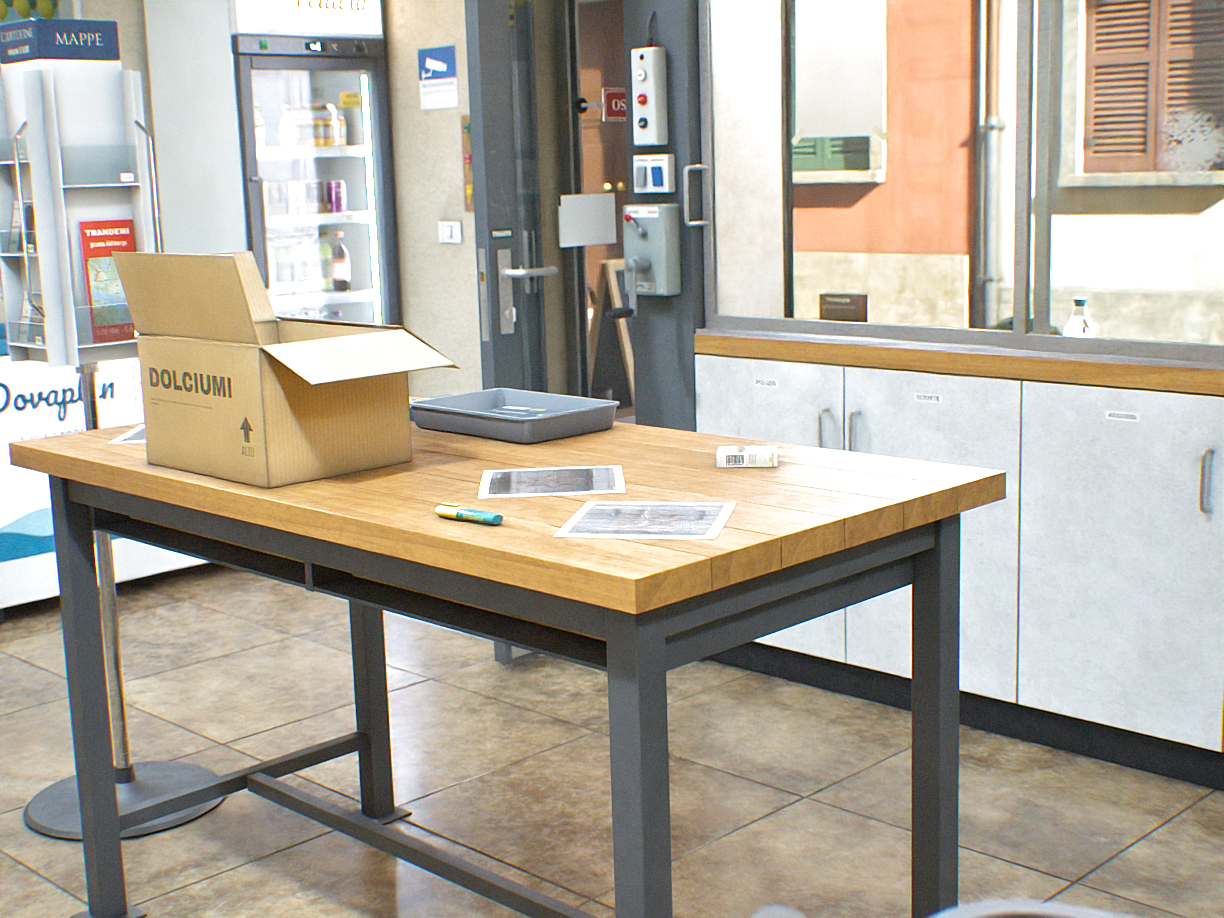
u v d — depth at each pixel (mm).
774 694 4048
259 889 3042
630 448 2537
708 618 1923
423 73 5564
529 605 1959
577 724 3879
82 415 4984
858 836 3191
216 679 4313
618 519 2034
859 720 3843
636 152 4211
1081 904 2875
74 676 2843
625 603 1760
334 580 2376
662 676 1860
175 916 2942
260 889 3041
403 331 2435
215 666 4427
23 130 3080
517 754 3694
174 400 2452
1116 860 3047
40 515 4921
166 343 2442
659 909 1899
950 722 2311
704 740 3745
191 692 4211
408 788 3512
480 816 3349
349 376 2242
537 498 2180
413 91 5620
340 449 2382
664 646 1857
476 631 2098
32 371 4856
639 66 4095
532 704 4032
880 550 2161
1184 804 3294
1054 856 3072
